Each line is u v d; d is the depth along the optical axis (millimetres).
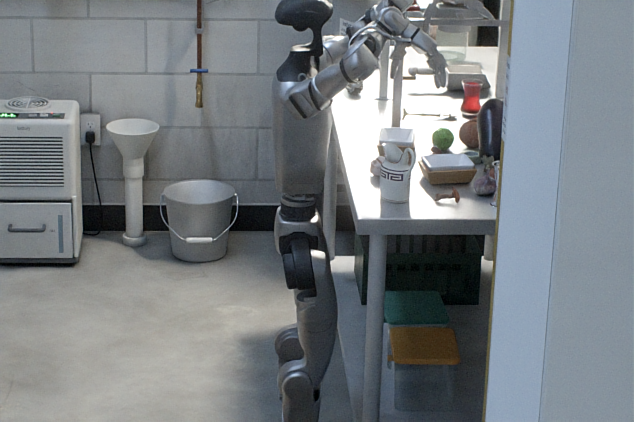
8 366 5003
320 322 4057
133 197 5880
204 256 5802
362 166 4058
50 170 5602
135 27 5812
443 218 3734
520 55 964
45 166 5598
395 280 4980
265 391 4889
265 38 5856
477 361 4655
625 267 873
